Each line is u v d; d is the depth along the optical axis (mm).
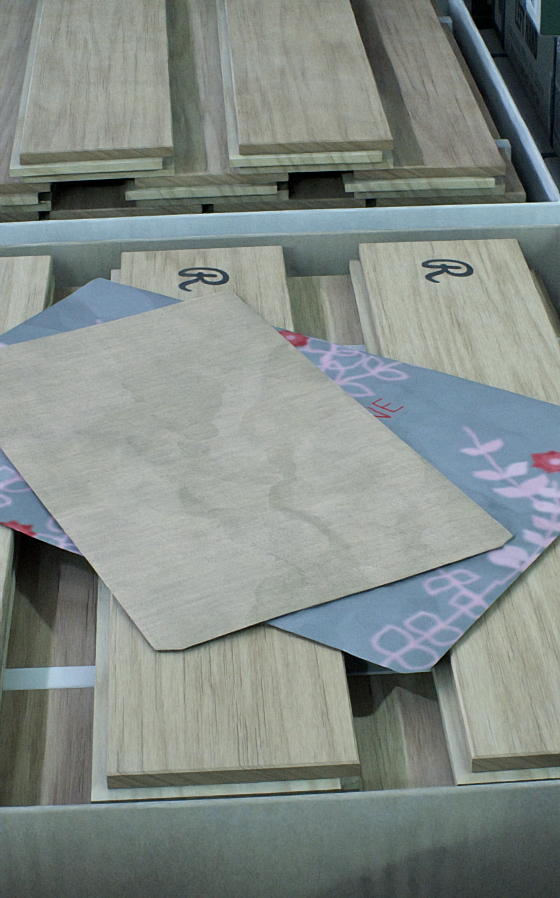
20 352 728
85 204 862
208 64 988
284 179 856
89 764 540
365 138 846
